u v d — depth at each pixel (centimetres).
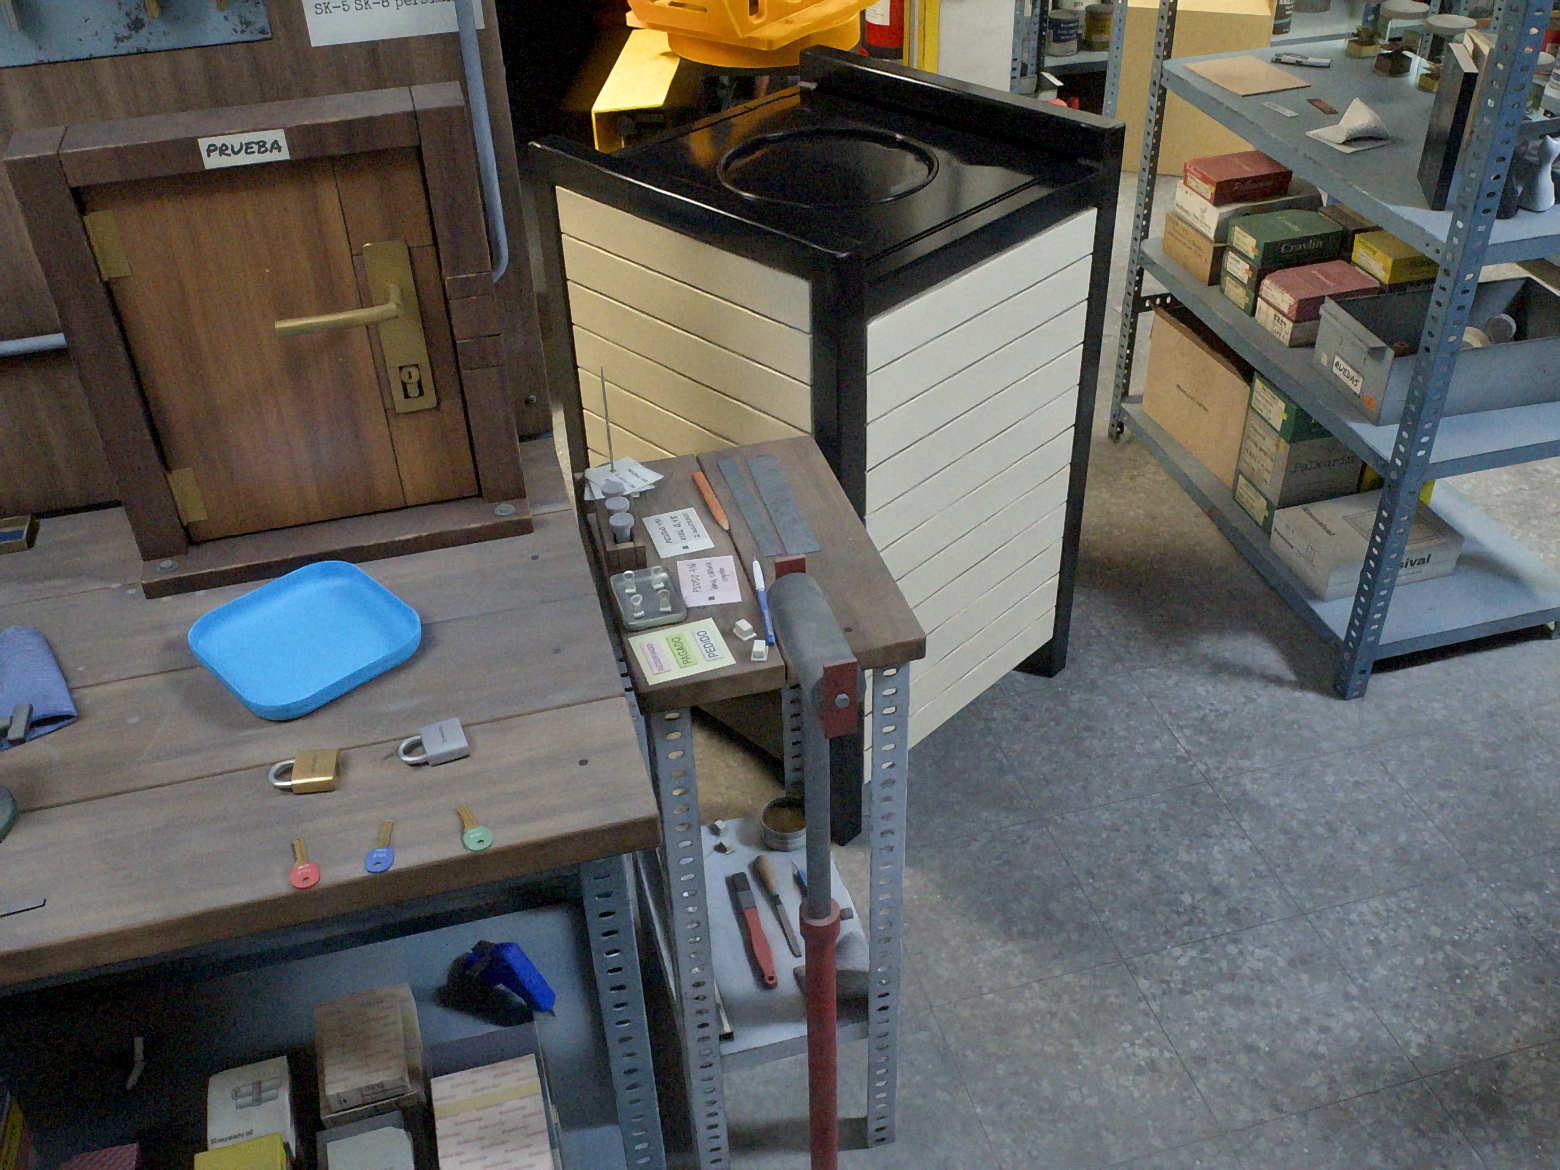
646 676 136.3
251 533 146.5
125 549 148.8
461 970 196.5
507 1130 161.3
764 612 142.0
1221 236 283.4
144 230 126.5
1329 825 235.0
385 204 130.7
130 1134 177.7
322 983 195.4
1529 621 263.2
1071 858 231.0
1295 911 221.0
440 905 211.2
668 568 148.1
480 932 201.7
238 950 205.5
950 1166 188.7
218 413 137.8
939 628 228.8
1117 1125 192.8
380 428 143.2
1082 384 230.3
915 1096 197.2
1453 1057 199.5
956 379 203.6
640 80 299.2
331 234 131.0
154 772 121.9
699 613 144.0
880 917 164.4
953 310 196.3
